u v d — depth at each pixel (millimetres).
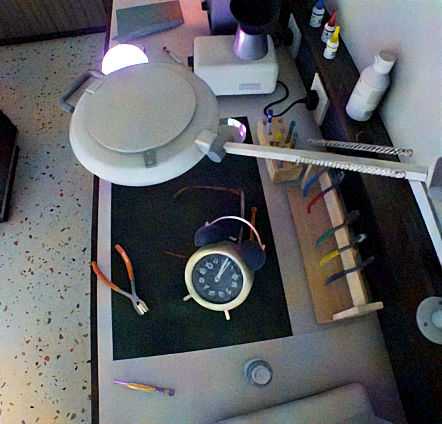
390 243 485
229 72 671
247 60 673
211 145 358
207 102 387
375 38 561
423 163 486
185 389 493
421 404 431
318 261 573
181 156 356
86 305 1407
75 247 1522
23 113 1882
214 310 547
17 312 1384
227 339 527
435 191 221
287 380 500
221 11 717
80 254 1507
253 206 631
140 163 349
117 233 604
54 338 1341
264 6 625
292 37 759
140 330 531
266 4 621
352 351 518
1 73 2036
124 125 363
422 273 464
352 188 591
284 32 759
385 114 573
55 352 1317
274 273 576
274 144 645
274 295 559
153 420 472
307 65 725
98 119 366
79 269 1476
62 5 1916
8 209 1596
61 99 408
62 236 1544
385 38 531
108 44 834
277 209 628
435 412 390
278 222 617
